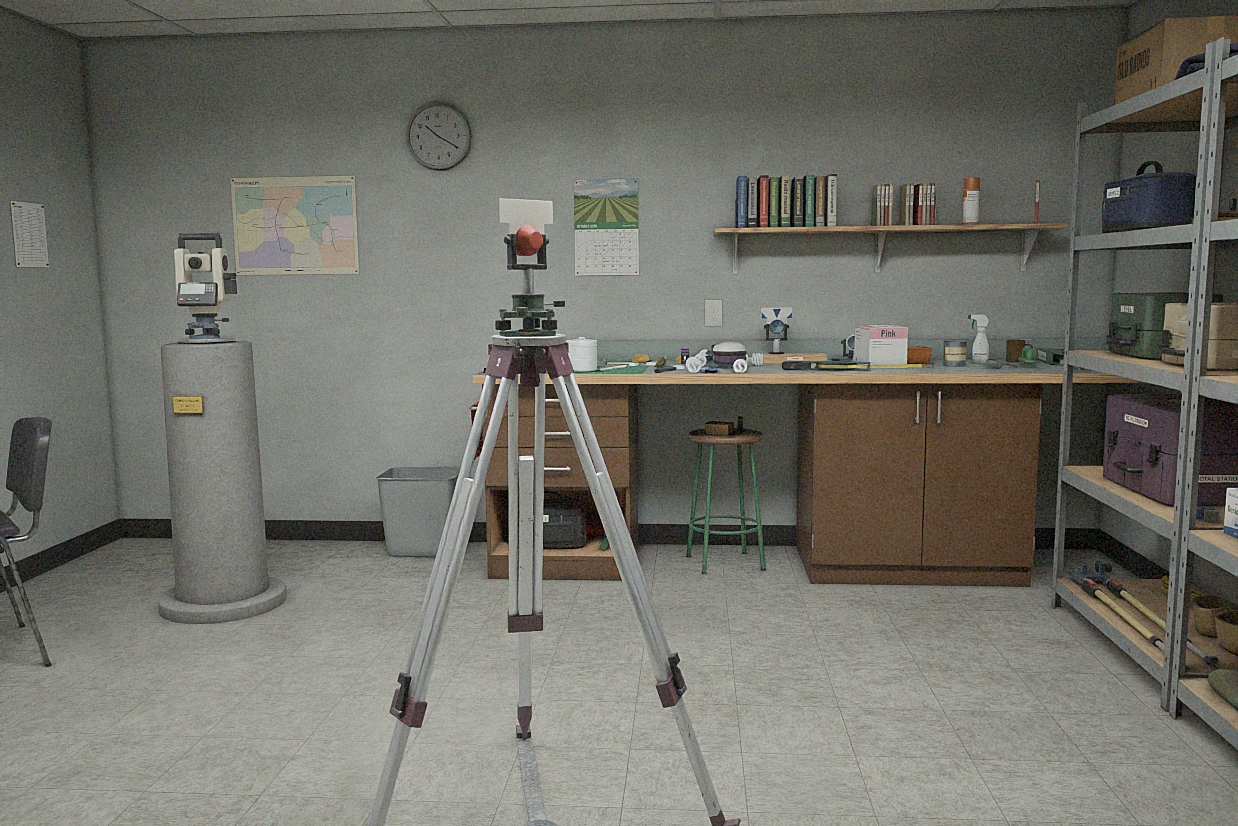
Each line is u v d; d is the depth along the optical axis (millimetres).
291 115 4682
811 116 4490
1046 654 3373
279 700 3065
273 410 4888
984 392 3987
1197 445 2788
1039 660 3321
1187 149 3808
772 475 4730
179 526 3804
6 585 3695
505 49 4560
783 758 2664
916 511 4075
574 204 4627
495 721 2904
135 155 4769
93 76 4733
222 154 4734
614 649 3459
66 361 4605
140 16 4332
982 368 4102
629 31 4504
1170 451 3075
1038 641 3493
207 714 2971
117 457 4989
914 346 4427
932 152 4469
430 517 4595
